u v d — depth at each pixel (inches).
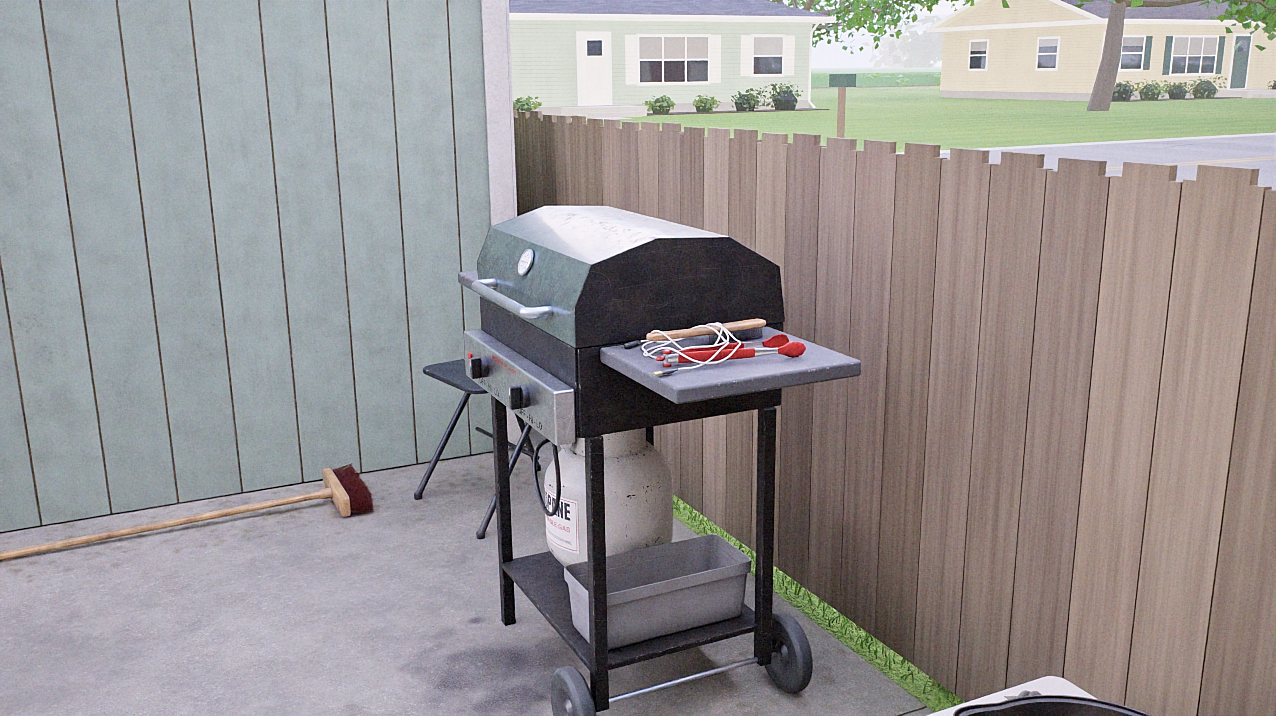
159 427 140.05
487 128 149.89
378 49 141.77
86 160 129.90
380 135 144.25
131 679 101.96
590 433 84.71
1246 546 68.78
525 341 92.56
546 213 100.83
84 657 105.89
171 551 129.16
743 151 116.47
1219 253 68.06
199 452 142.91
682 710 96.06
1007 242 83.94
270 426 146.21
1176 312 71.31
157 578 122.30
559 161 162.90
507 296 95.38
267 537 132.75
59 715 96.35
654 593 92.60
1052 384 81.57
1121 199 74.11
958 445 91.64
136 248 134.34
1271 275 65.18
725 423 127.01
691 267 85.39
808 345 82.97
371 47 141.33
